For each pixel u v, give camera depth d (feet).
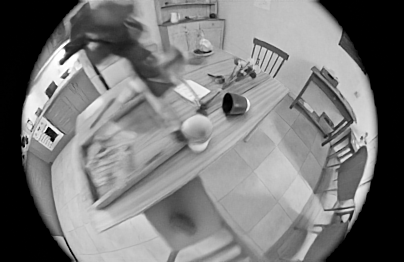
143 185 1.091
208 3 4.014
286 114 4.564
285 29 2.875
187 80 1.855
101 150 1.124
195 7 4.376
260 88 1.779
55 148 3.187
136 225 2.628
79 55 1.929
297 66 3.751
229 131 1.379
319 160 3.324
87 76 3.053
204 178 3.434
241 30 4.976
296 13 1.661
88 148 1.264
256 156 3.694
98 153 1.093
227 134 1.360
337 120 2.845
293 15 1.886
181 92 1.707
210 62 2.214
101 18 0.175
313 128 4.148
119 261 1.653
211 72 2.001
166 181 1.118
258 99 1.642
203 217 1.701
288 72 4.445
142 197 1.026
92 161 1.086
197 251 2.268
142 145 1.278
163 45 5.690
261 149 3.806
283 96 1.702
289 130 4.139
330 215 1.843
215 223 1.635
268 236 2.295
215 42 6.349
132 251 2.065
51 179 2.716
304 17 1.498
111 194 0.878
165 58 0.414
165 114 1.325
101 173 1.087
